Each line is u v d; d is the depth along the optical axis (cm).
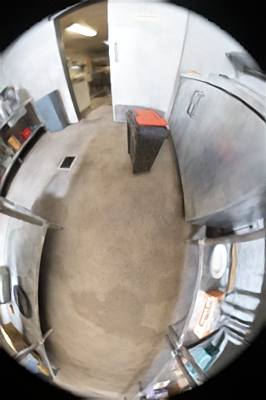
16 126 83.7
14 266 30.5
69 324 35.2
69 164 97.2
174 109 83.2
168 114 107.0
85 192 82.9
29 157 112.3
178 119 75.0
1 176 69.2
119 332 37.0
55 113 98.9
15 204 50.7
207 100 27.1
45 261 57.0
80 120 144.9
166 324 38.2
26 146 133.6
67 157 102.7
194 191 50.8
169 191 84.0
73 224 71.5
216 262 35.4
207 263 37.7
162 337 31.6
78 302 46.9
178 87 61.4
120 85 80.0
